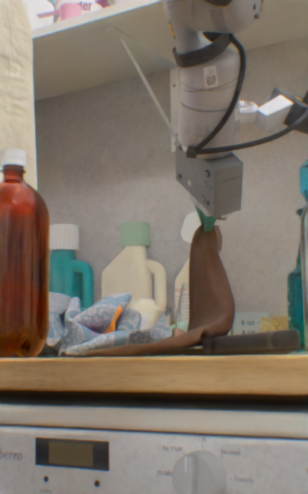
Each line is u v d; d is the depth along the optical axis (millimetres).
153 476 730
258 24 1399
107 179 1663
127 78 1662
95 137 1695
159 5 1318
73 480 779
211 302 949
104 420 770
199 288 978
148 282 1488
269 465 671
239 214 1484
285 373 664
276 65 1481
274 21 1387
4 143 1254
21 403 853
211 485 676
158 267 1479
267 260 1442
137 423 749
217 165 905
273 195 1451
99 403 835
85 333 1083
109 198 1654
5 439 833
